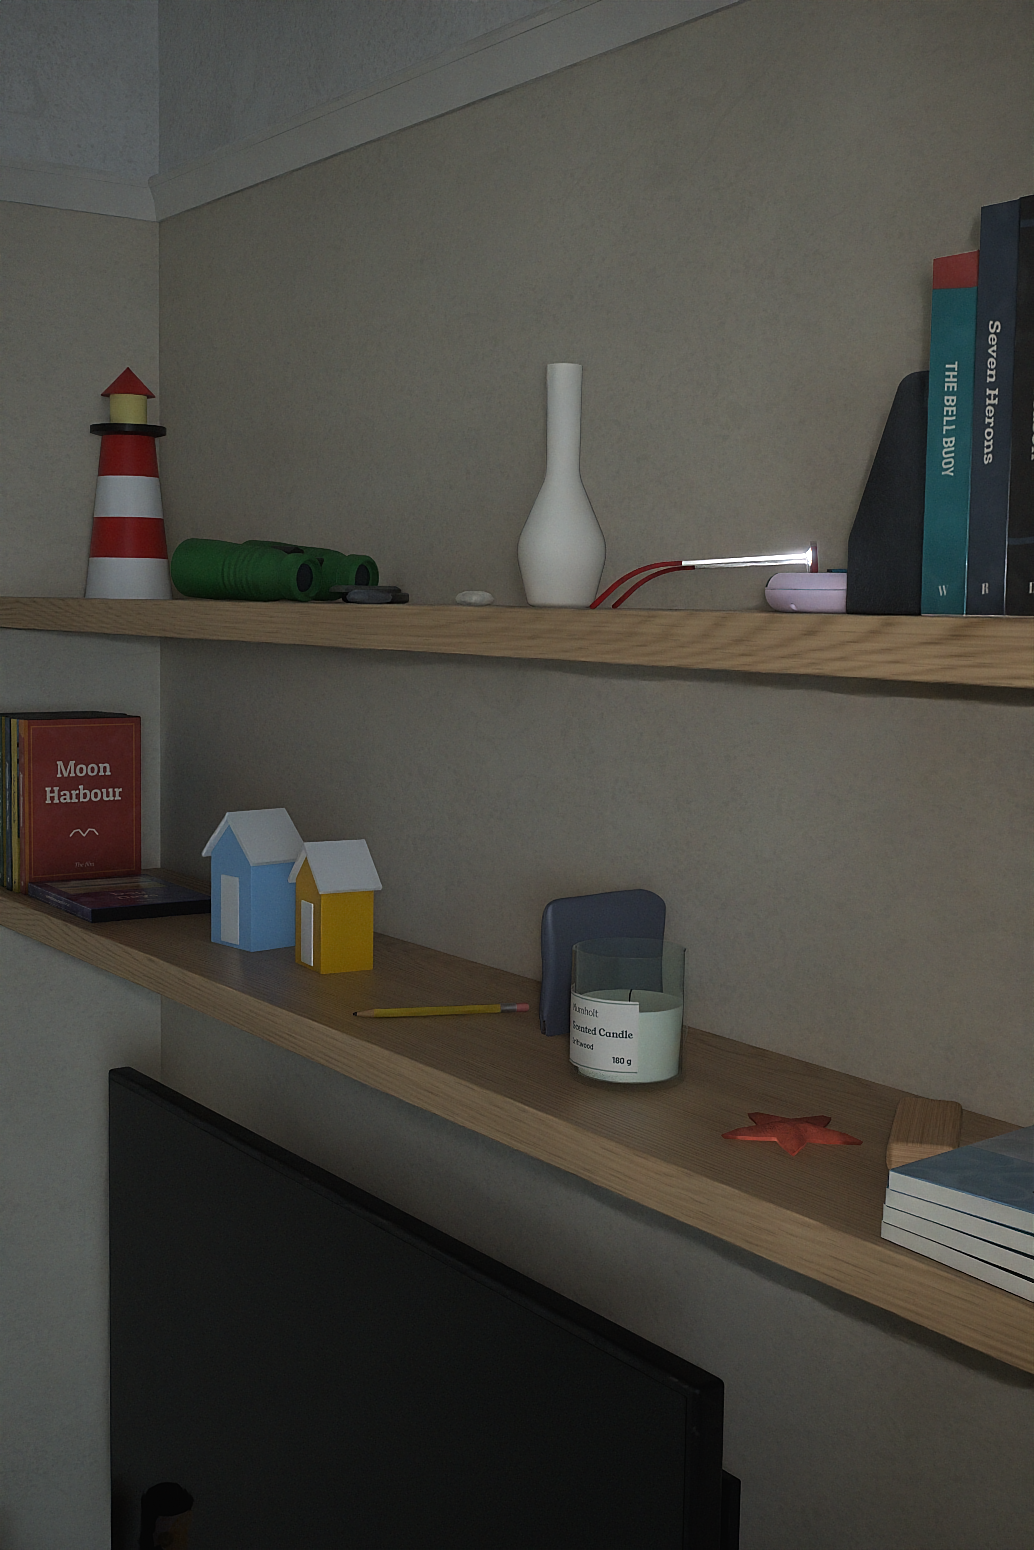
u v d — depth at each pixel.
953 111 1.175
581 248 1.495
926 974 1.223
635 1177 1.100
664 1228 1.459
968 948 1.193
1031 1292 0.866
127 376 1.909
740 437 1.350
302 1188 1.630
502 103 1.577
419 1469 1.486
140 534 1.902
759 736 1.346
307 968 1.620
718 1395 1.210
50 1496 2.203
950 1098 1.211
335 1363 1.593
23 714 2.049
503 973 1.612
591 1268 1.540
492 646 1.200
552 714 1.554
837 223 1.262
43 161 2.040
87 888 1.947
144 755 2.192
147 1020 2.223
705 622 1.028
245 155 1.929
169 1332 1.877
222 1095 2.102
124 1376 1.978
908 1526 1.257
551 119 1.521
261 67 1.926
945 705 1.200
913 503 0.952
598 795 1.506
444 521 1.677
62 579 2.115
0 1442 2.161
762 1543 1.379
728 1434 1.406
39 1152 2.158
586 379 1.497
